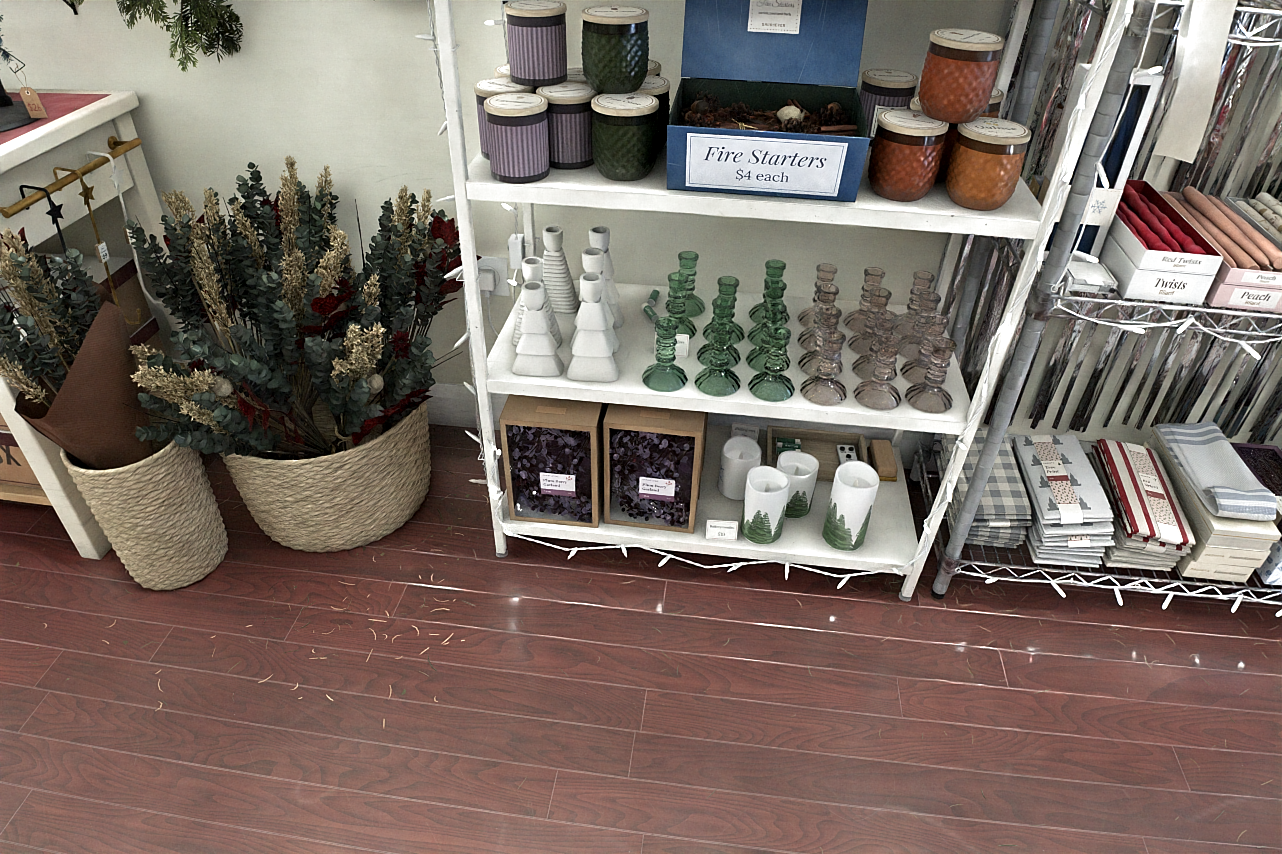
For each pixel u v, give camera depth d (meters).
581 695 1.315
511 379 1.287
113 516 1.342
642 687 1.329
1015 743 1.252
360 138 1.501
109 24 1.425
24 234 1.192
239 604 1.449
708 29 1.110
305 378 1.487
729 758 1.230
